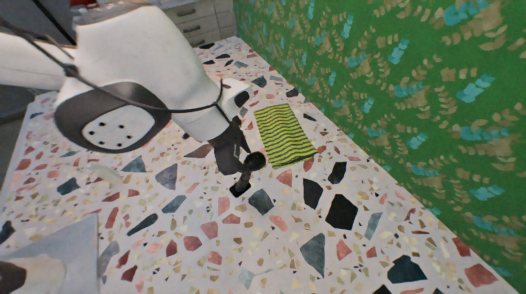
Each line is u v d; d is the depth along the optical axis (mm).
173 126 851
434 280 483
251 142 775
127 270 530
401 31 435
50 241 574
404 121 525
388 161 637
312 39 701
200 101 240
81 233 584
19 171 748
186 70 208
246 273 512
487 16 315
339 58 629
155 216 615
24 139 850
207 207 624
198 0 1741
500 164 384
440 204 539
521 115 330
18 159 784
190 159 740
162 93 208
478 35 333
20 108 2067
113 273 527
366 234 553
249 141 778
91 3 1661
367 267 506
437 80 415
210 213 612
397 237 544
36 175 733
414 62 439
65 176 723
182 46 201
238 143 363
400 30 436
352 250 531
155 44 178
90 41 162
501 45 315
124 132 205
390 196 615
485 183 421
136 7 166
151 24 172
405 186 620
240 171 389
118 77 183
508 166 374
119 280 517
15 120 2116
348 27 550
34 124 905
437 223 561
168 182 686
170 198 649
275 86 984
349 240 546
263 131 786
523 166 356
